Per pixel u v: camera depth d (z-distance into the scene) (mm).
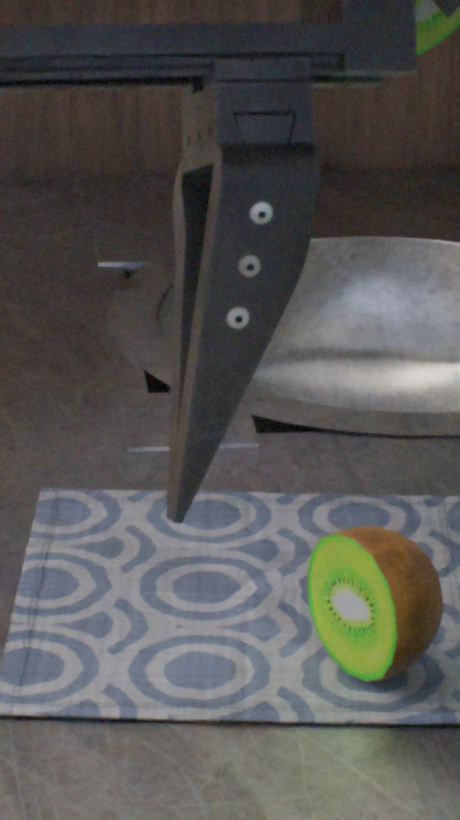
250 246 398
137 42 397
